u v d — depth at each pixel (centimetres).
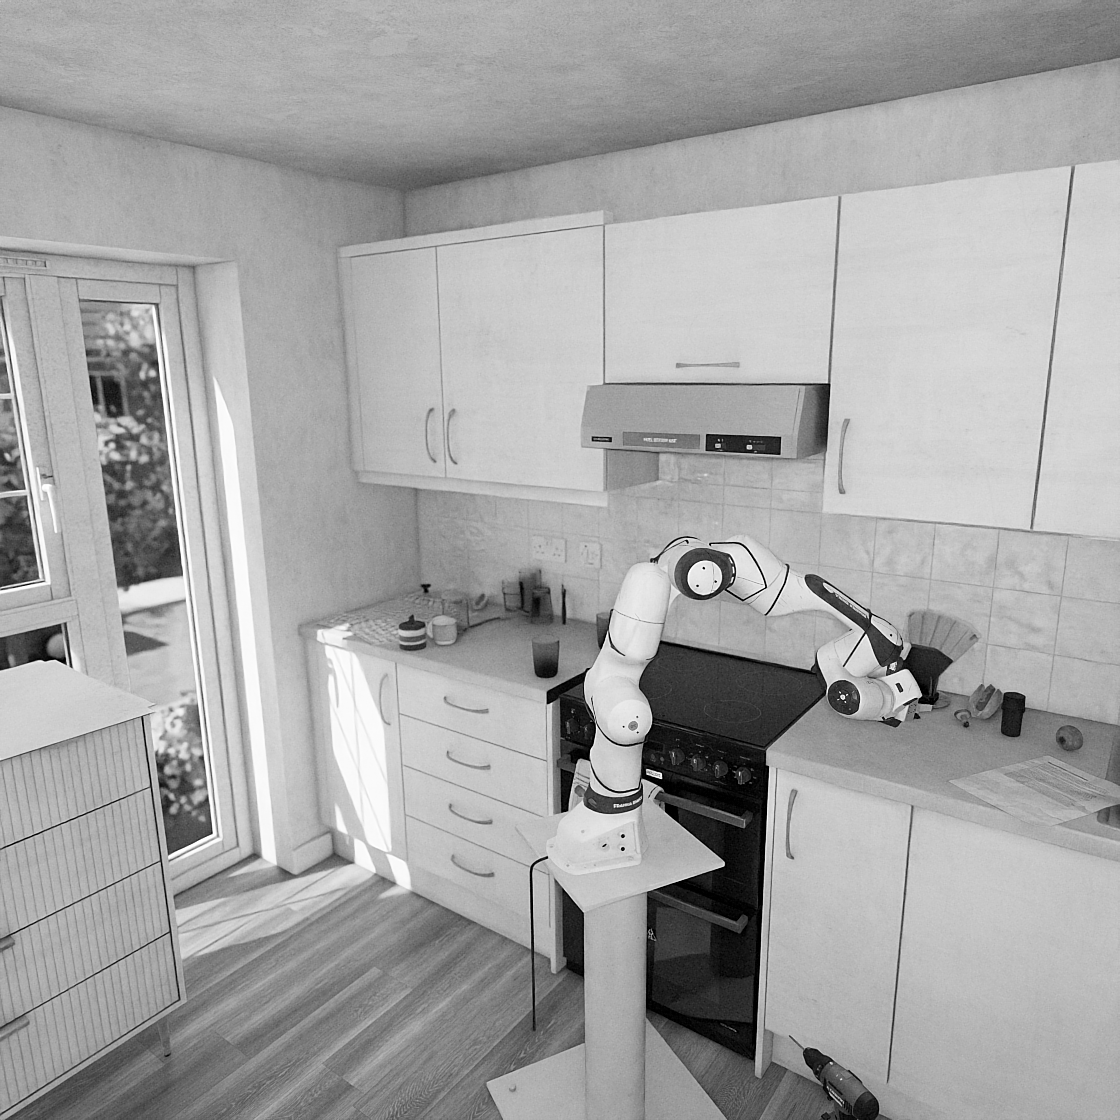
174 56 172.2
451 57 174.7
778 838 197.9
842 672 173.8
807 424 193.9
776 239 198.1
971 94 196.9
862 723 206.4
